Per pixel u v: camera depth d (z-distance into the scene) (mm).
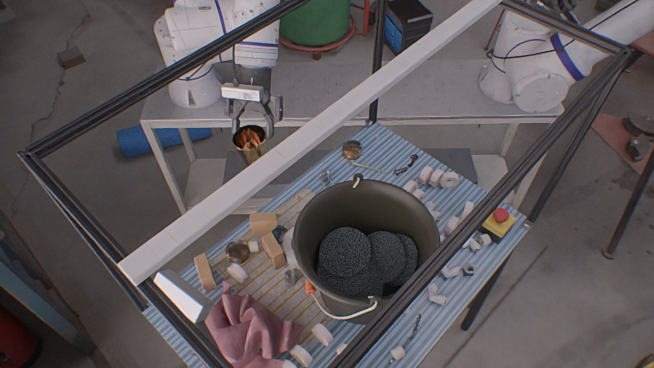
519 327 1990
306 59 3039
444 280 1267
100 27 3251
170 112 1751
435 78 1858
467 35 3182
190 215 669
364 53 3073
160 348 1944
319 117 783
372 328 592
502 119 1753
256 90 1058
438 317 1206
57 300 1925
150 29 3235
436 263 641
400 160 1516
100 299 2072
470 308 1837
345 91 1815
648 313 2025
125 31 3223
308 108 1761
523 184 2065
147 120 1728
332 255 1166
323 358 1146
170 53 1602
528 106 1542
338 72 1881
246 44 1067
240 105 1142
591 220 2305
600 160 2530
